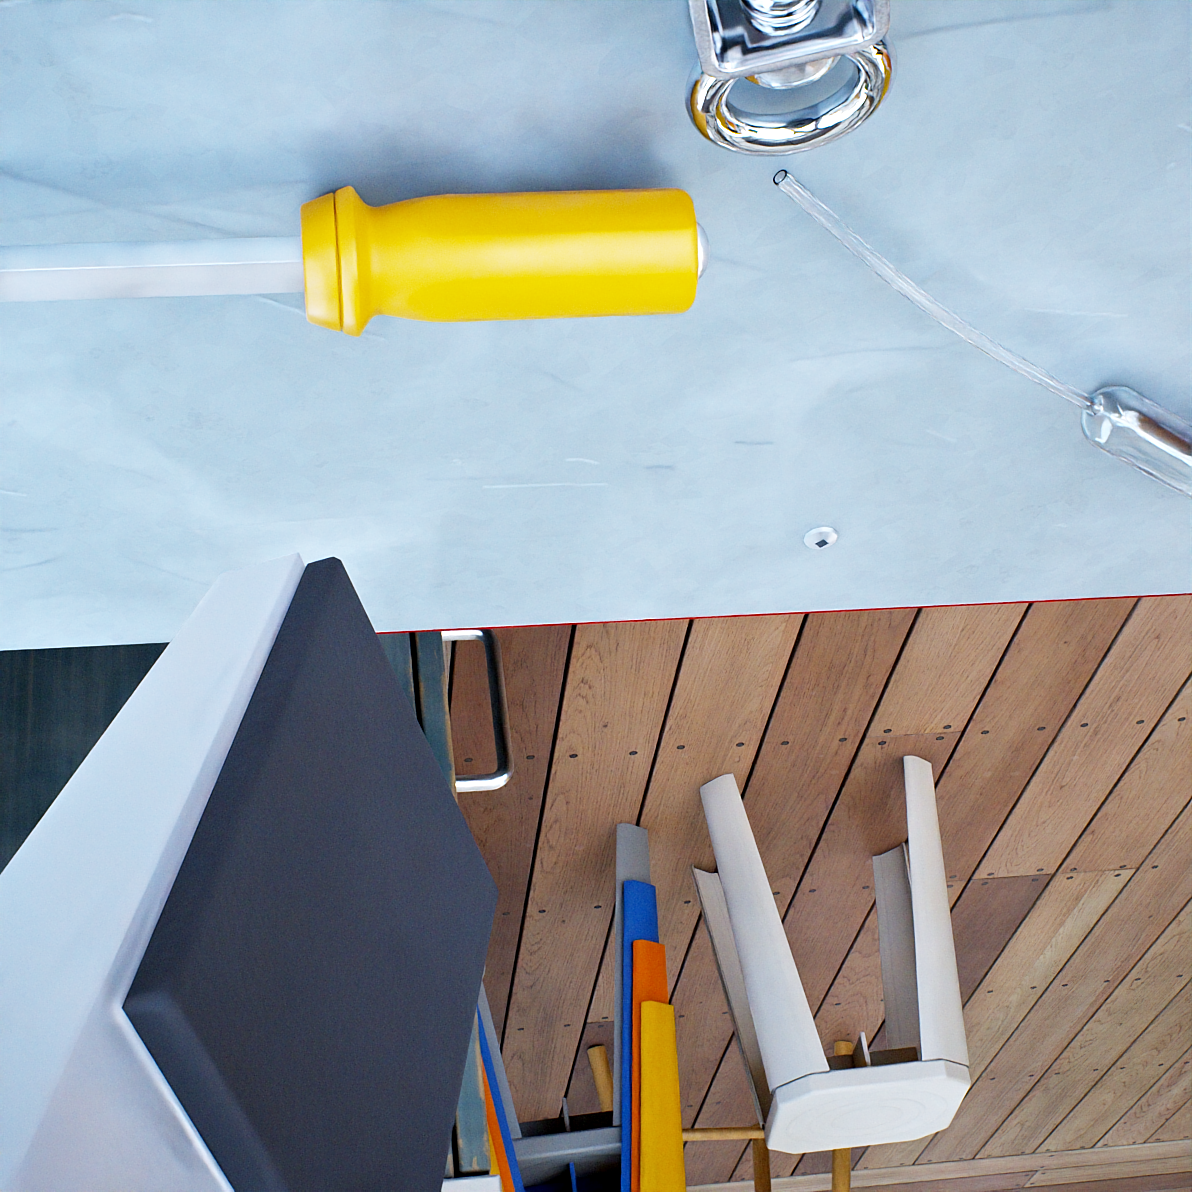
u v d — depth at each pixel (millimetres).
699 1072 3747
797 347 401
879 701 2603
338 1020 83
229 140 335
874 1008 3570
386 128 337
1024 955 3439
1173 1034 3908
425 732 1284
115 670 1282
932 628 2451
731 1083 3824
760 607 484
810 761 2715
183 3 310
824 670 2506
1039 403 427
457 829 103
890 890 2960
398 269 336
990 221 376
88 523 421
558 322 385
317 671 90
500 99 335
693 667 2459
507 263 337
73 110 325
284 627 92
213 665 89
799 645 2446
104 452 402
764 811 2829
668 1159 2570
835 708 2595
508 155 346
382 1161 83
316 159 341
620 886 2757
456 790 1266
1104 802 2952
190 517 424
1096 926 3368
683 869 2962
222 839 77
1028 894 3209
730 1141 4139
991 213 374
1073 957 3478
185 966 71
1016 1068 3965
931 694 2595
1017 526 467
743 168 356
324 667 91
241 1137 73
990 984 3540
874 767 2754
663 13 324
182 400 391
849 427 426
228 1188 74
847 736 2666
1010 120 354
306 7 314
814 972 3383
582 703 2500
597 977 3296
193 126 332
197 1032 71
